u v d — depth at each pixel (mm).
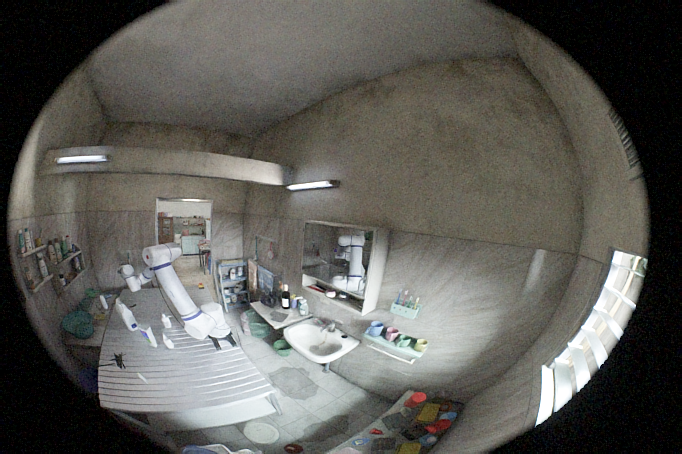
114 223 1247
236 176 1314
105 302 697
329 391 996
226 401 386
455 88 593
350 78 1007
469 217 695
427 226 848
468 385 462
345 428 486
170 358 565
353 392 979
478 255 652
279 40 511
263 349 1578
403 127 892
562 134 241
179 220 4827
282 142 1851
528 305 423
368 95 1030
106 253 1156
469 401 363
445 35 272
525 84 255
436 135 763
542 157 381
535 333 334
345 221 1229
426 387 655
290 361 1431
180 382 401
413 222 902
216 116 1584
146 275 903
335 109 1271
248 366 741
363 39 502
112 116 706
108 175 1069
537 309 378
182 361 588
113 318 611
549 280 369
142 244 1570
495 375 378
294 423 528
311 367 1362
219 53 527
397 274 950
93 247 996
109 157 519
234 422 349
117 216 1273
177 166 967
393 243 974
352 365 1134
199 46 369
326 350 1088
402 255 934
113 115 701
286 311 1455
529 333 361
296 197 1623
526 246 489
